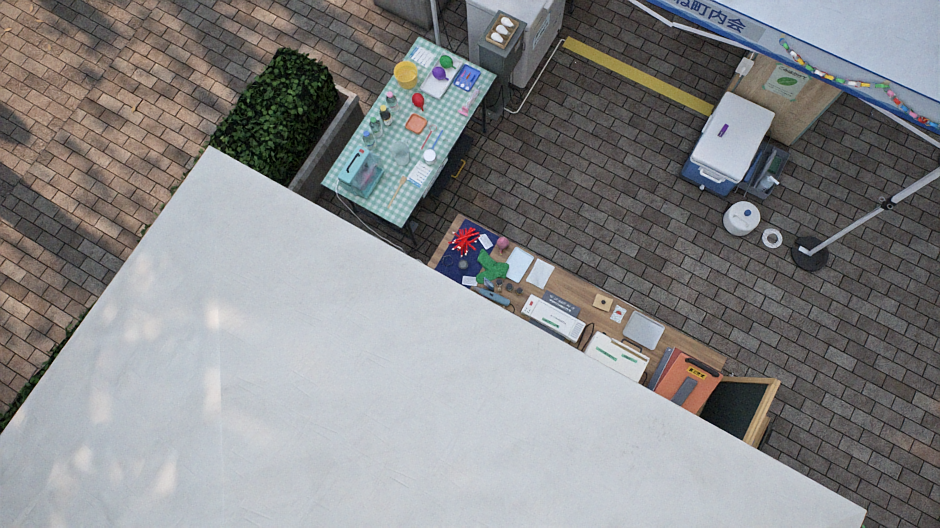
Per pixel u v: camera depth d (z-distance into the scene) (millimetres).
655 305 4928
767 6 3228
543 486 2526
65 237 5185
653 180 5172
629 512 2517
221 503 2243
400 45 5526
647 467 2632
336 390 2594
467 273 4302
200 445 2413
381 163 4511
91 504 2544
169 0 5695
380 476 2447
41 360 4951
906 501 4550
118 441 2617
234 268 2802
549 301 4210
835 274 4950
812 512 2636
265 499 2288
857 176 5135
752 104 4898
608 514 2499
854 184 5119
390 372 2685
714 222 5074
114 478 2549
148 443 2543
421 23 5495
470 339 2826
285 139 4432
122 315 2892
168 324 2769
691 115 5298
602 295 4245
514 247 4339
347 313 2792
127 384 2719
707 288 4949
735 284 4951
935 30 3087
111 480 2551
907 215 5047
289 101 4427
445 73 4610
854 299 4900
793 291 4927
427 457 2527
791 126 4994
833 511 2653
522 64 5032
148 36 5610
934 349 4796
